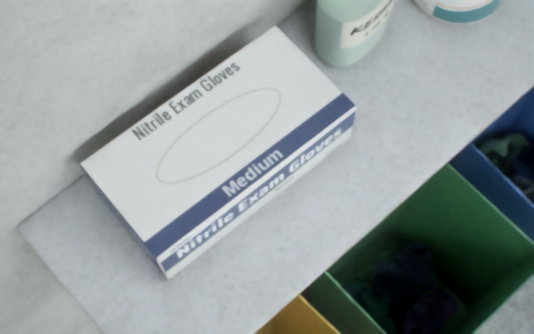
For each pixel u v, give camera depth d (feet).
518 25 2.931
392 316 6.254
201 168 2.452
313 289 5.860
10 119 2.183
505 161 6.696
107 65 2.328
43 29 2.000
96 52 2.240
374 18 2.659
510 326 6.507
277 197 2.677
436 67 2.865
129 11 2.207
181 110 2.528
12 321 3.209
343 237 2.623
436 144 2.749
